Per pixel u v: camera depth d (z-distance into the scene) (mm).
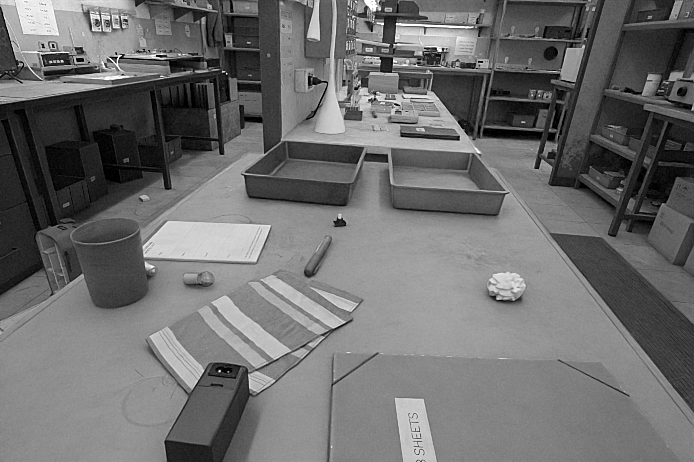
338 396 425
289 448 378
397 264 700
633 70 3242
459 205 913
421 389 438
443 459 366
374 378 450
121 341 498
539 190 3555
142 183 3273
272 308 562
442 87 5673
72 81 2449
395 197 917
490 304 604
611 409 425
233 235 762
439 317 569
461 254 744
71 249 1658
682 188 2409
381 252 738
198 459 337
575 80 3495
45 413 401
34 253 1988
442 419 405
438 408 417
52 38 2775
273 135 1337
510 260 732
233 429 381
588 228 2837
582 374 470
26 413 400
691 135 2924
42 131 2759
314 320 544
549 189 3592
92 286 542
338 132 1459
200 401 369
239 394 390
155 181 3331
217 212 870
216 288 610
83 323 525
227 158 4042
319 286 622
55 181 2765
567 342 533
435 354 501
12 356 468
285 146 1239
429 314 575
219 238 748
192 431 341
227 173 1118
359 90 2627
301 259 702
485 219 900
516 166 4244
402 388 439
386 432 388
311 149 1235
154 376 450
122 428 389
